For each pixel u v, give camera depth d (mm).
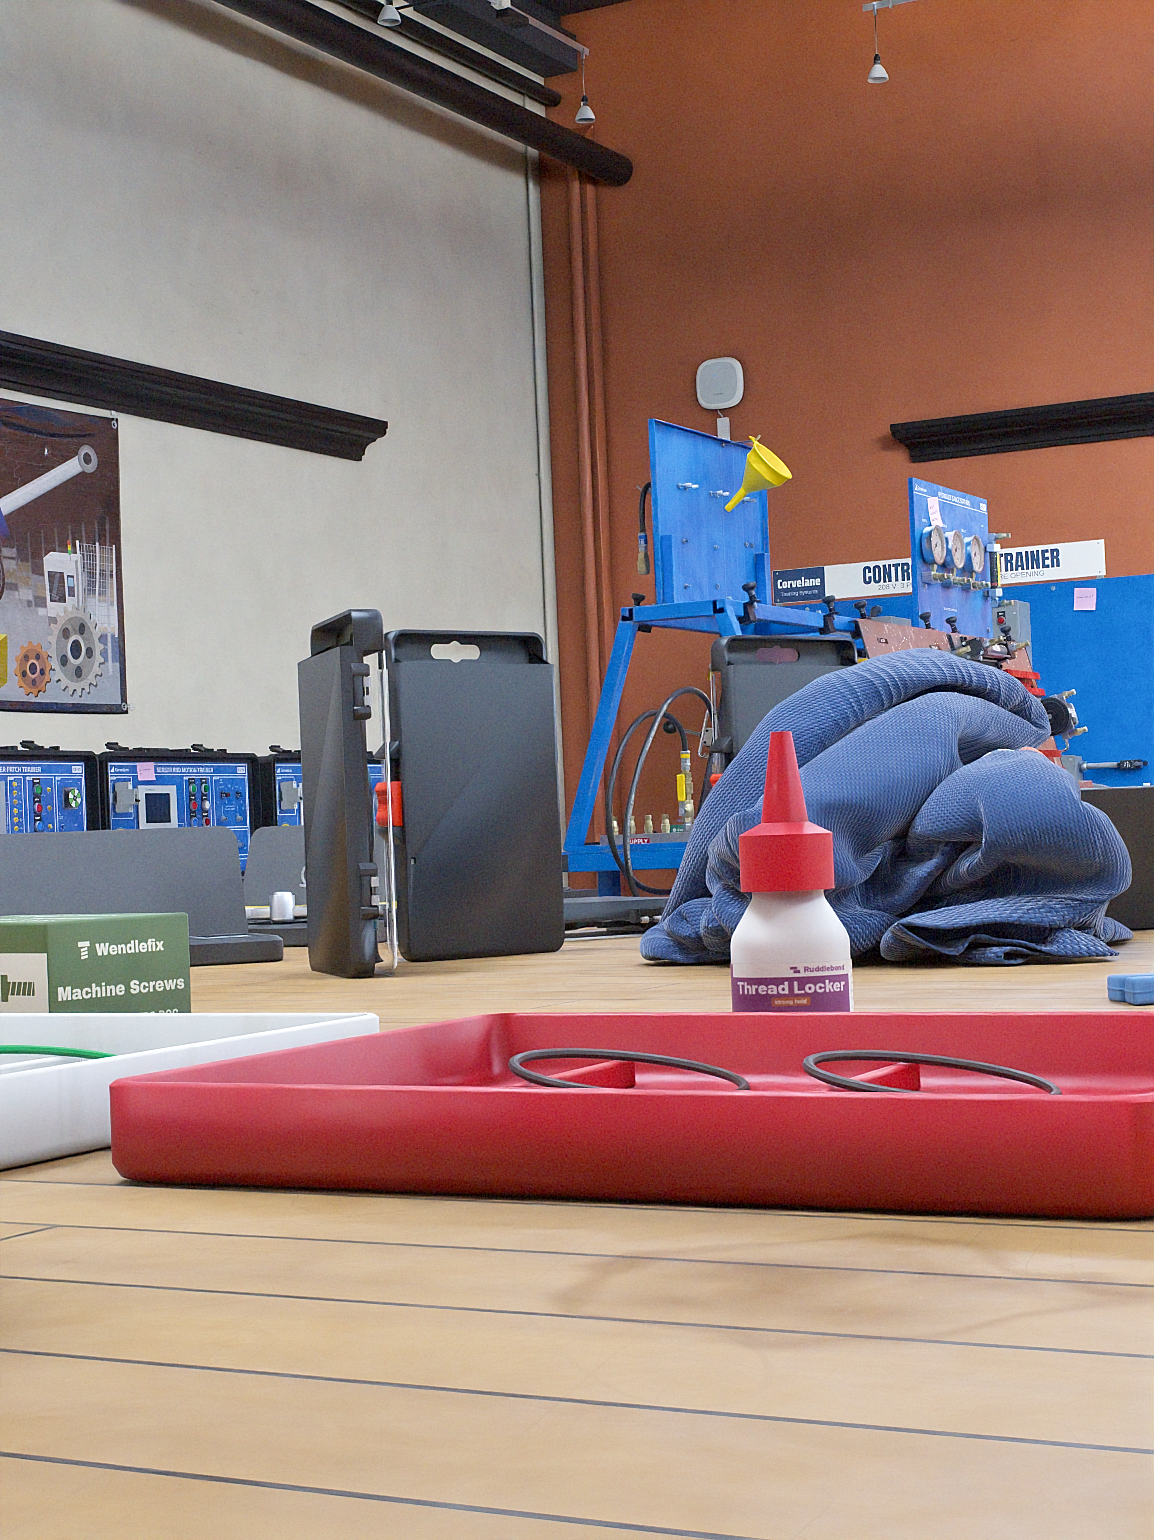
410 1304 338
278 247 8191
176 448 7644
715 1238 381
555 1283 349
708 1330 312
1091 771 8337
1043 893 1053
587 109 8723
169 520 7595
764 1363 292
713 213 9538
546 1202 425
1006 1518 224
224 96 7962
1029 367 8915
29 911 1357
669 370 9628
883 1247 367
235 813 7334
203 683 7708
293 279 8260
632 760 9700
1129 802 1254
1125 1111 379
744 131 9475
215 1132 458
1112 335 8766
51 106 7195
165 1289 357
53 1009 778
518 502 9553
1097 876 1042
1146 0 8712
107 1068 523
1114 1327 304
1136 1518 222
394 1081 565
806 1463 246
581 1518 229
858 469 9238
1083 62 8822
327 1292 349
